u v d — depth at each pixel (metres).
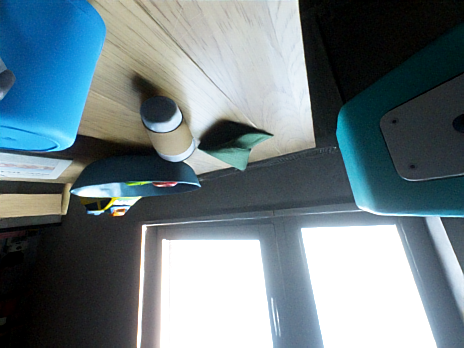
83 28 0.105
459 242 0.430
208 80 0.186
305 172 0.643
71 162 0.368
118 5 0.112
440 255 0.490
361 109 0.100
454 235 0.436
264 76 0.189
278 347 0.644
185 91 0.199
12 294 1.592
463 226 0.431
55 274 1.519
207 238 0.893
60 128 0.091
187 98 0.212
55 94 0.089
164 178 0.321
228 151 0.298
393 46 0.580
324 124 0.530
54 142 0.095
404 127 0.079
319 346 0.603
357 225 0.619
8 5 0.080
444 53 0.067
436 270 0.503
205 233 0.905
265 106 0.249
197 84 0.190
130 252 1.062
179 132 0.210
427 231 0.526
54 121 0.088
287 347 0.630
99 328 1.070
